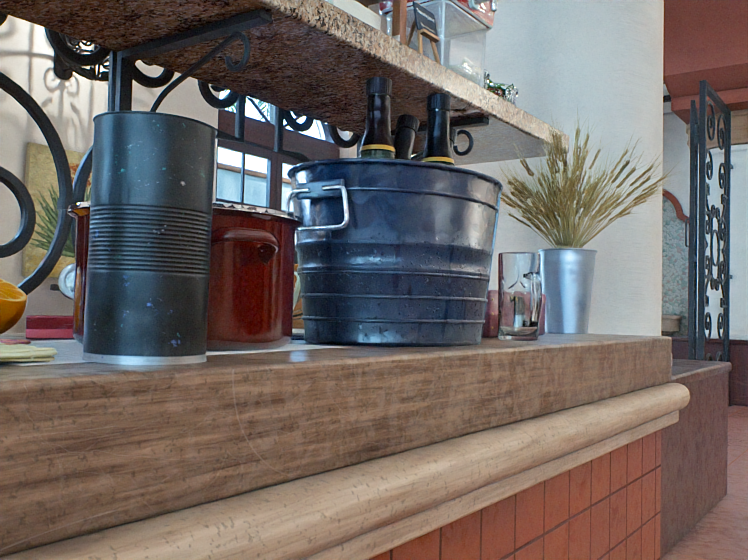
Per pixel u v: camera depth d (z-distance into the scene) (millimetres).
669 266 9718
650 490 1618
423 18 1382
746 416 4888
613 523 1412
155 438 524
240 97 1470
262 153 5312
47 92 3841
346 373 704
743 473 3103
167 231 586
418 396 808
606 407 1240
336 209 930
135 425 511
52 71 3863
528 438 961
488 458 861
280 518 578
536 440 976
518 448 928
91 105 4048
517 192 1789
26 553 446
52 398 461
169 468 534
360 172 917
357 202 921
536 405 1068
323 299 953
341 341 942
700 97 4878
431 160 1037
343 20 1137
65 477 468
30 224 1115
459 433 883
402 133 1145
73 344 812
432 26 1407
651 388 1537
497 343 1108
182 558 496
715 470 2559
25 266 3706
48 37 1147
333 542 633
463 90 1447
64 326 946
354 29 1160
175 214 589
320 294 953
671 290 9691
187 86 4591
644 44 2371
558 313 1737
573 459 1146
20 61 3723
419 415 810
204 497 561
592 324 2265
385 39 1229
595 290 2270
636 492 1533
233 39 1064
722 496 2656
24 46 3740
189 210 598
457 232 969
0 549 434
